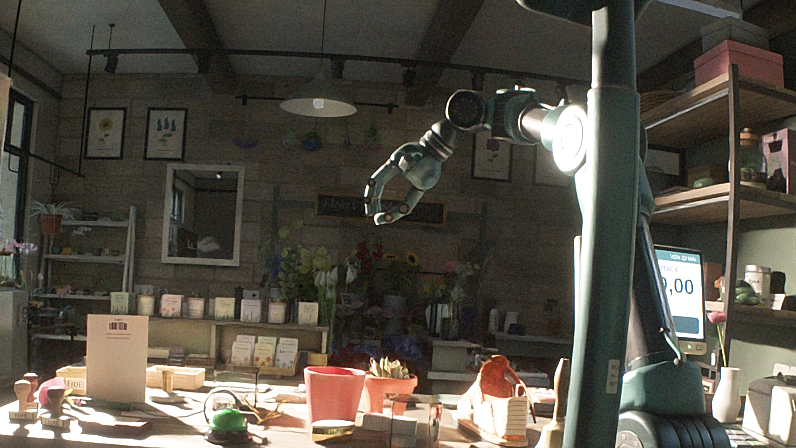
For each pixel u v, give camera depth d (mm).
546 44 4668
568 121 934
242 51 4794
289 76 6142
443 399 1582
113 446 1013
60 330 6297
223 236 6290
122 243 6318
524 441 1117
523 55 4984
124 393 1334
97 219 6168
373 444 1122
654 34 4098
